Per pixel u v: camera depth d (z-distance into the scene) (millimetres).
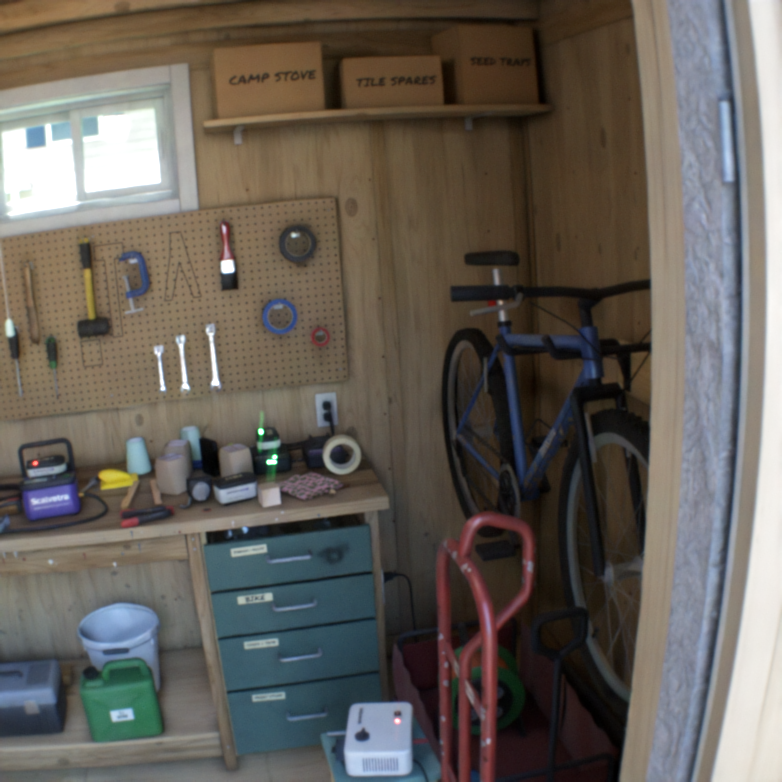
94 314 2693
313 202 2761
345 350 2907
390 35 2673
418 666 2610
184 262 2744
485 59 2479
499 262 2226
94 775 2599
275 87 2407
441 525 3164
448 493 3135
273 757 2689
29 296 2647
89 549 2358
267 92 2407
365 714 2017
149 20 2326
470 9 2466
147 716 2541
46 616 3009
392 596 3208
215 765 2655
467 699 1469
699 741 723
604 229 2340
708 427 654
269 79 2397
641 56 661
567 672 2714
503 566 3253
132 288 2737
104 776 2596
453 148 2814
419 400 3025
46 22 1925
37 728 2561
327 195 2791
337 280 2841
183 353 2785
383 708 2036
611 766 1903
